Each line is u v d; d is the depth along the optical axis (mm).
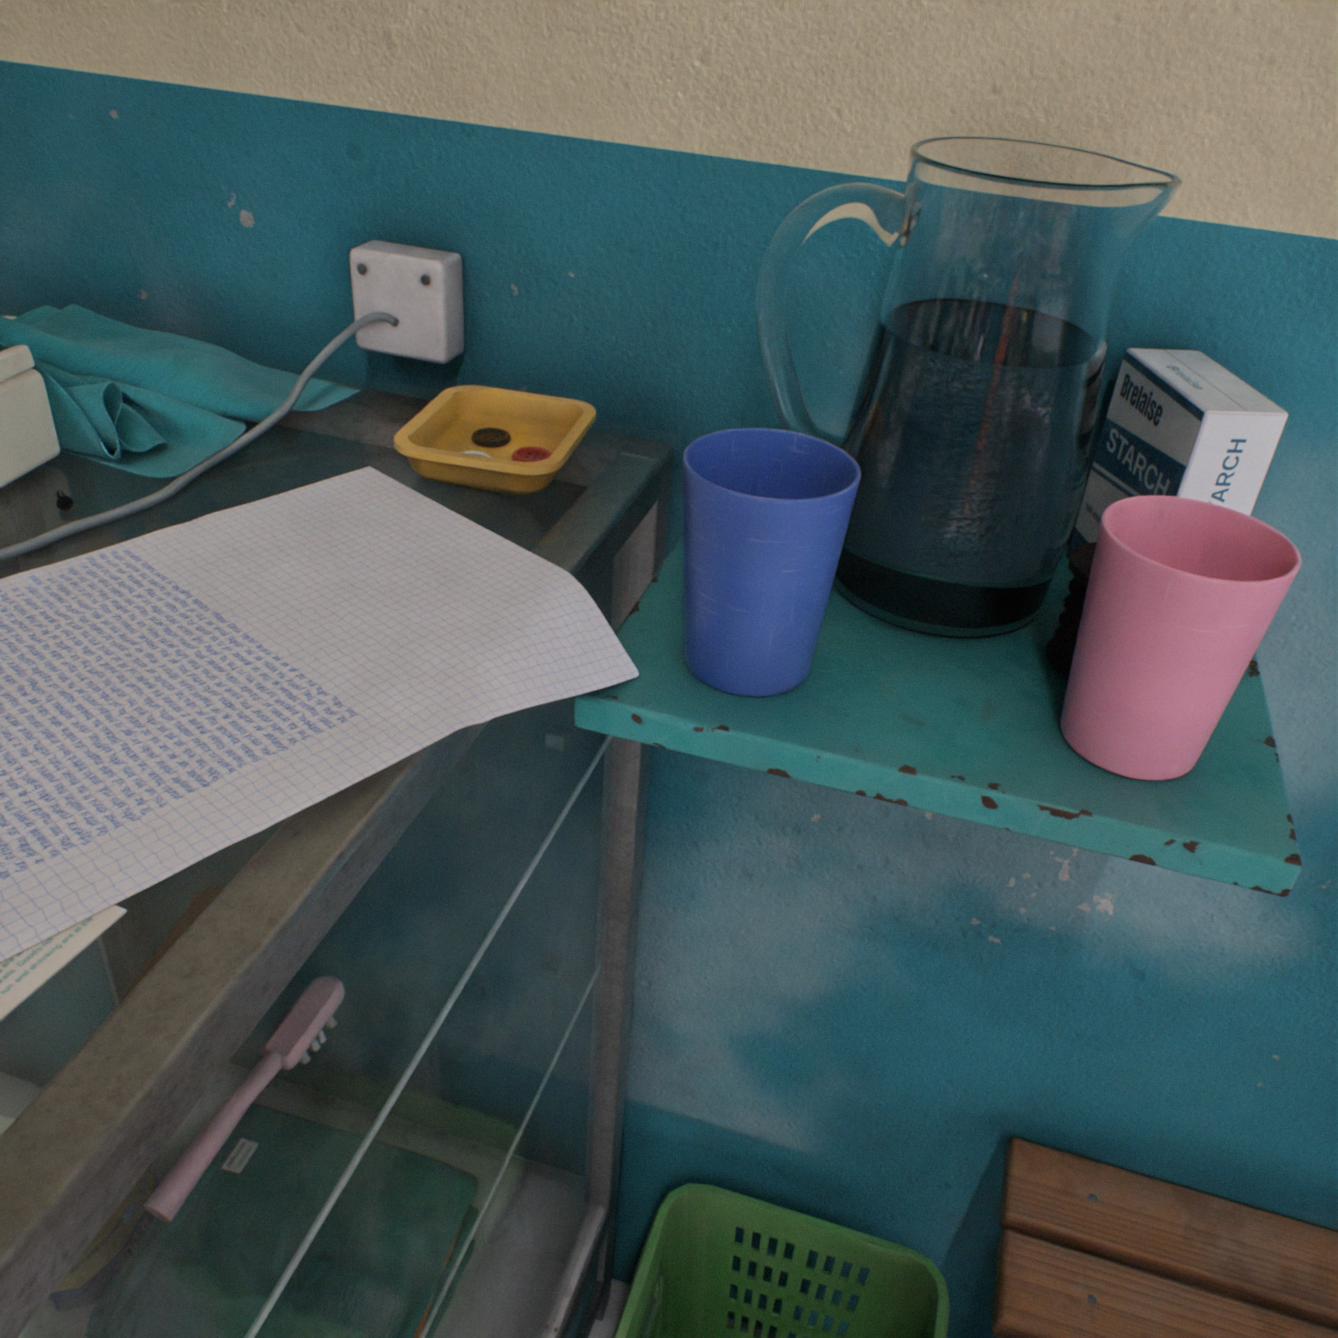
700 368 681
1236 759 507
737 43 587
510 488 595
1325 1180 869
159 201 726
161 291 759
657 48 599
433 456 586
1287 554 457
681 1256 1045
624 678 518
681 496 728
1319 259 563
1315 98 531
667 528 743
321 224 703
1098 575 465
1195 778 493
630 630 558
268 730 425
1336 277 565
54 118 717
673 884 904
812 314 646
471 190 665
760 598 485
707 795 847
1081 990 842
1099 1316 795
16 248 774
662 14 590
